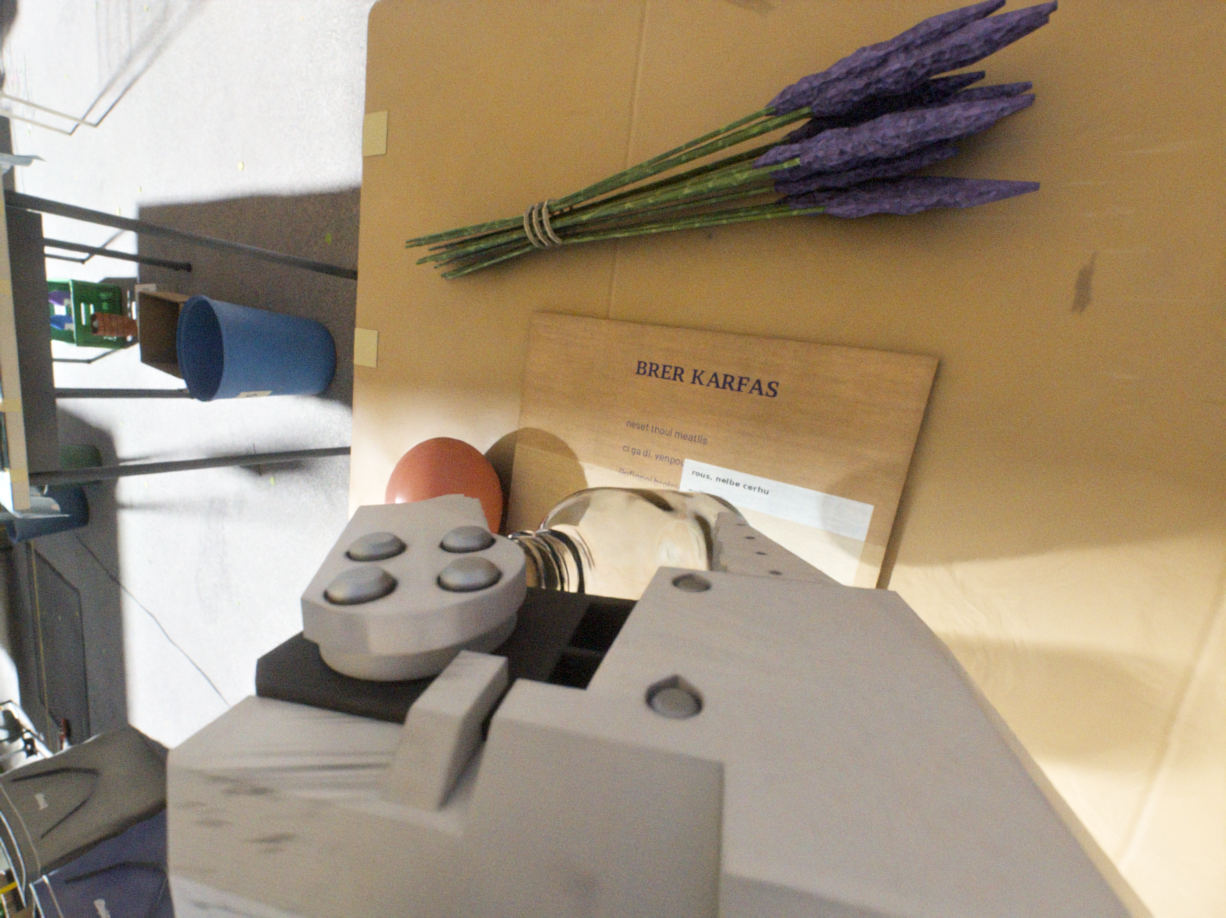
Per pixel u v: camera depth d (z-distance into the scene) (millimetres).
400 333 317
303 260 1297
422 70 286
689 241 216
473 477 247
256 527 1920
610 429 240
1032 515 166
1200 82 138
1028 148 158
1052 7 118
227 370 1292
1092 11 148
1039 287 159
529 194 256
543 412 260
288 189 1600
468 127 273
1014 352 164
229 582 2083
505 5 253
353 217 1448
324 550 1693
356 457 353
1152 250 146
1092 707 162
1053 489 162
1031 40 155
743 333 208
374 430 340
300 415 1689
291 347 1427
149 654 2649
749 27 196
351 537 61
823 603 53
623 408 236
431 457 243
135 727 2879
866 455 185
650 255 226
